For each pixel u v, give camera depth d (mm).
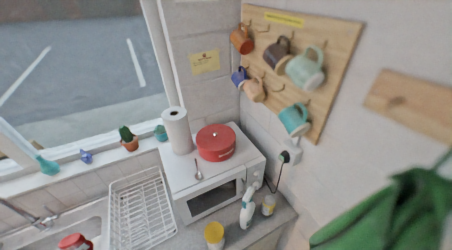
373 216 363
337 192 666
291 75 547
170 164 887
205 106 1057
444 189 289
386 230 371
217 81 1001
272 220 930
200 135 917
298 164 827
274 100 803
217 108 1106
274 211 966
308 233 927
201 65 905
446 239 425
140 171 1089
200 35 827
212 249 804
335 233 506
